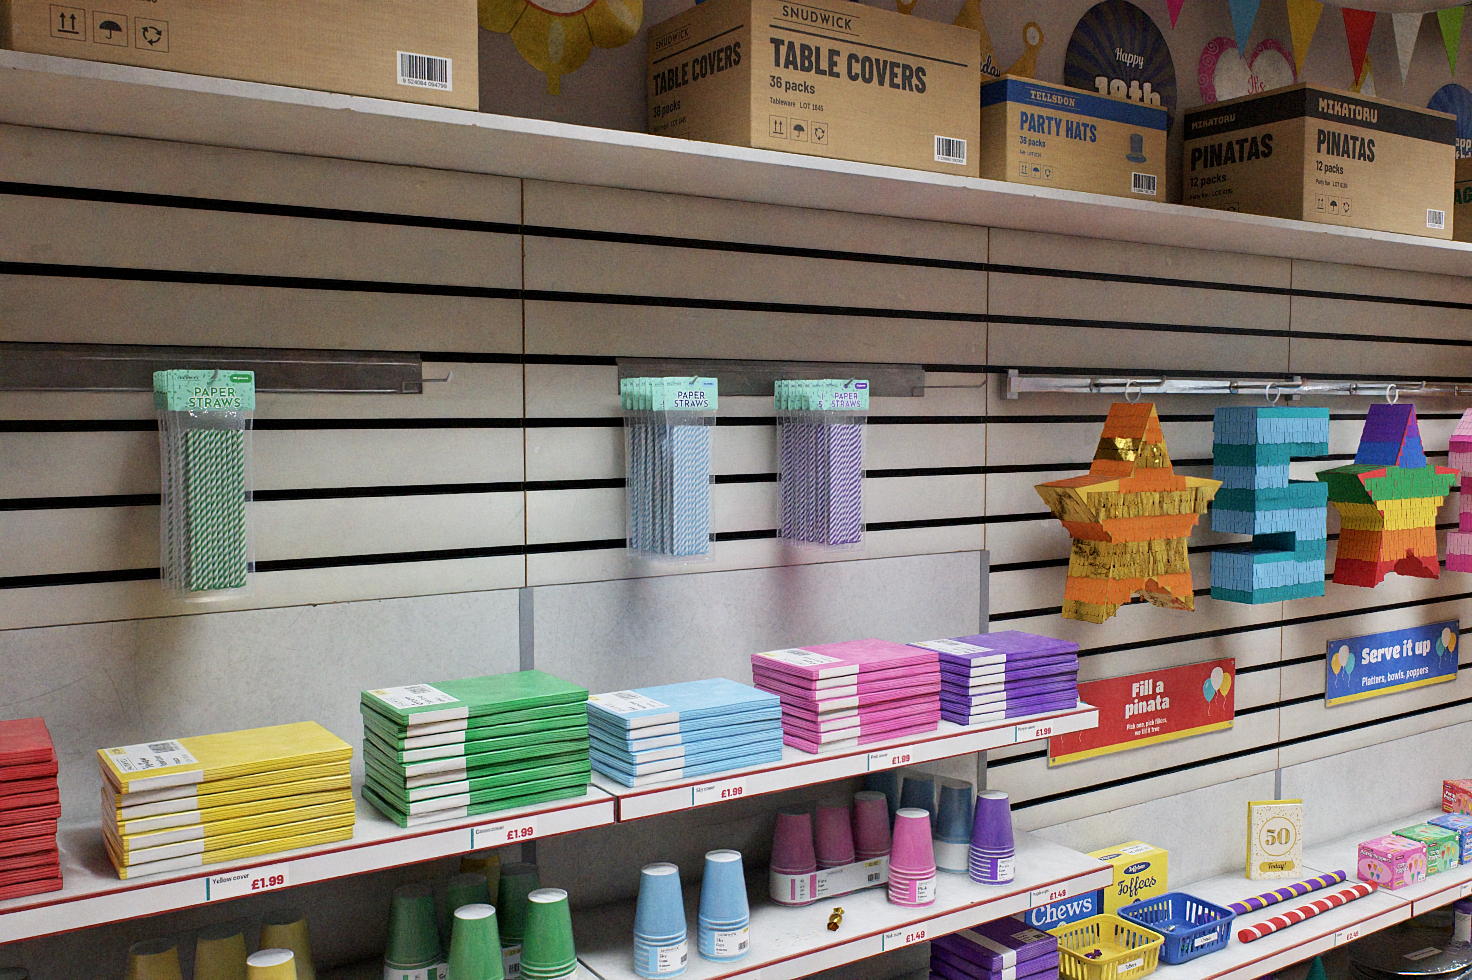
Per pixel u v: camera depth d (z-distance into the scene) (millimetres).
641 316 2154
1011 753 2684
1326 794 3316
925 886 2148
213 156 1776
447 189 1960
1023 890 2232
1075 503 2508
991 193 2177
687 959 1921
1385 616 3422
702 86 1992
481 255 1995
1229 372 3032
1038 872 2317
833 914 2081
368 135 1714
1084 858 2389
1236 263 3005
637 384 2059
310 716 1888
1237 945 2683
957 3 2526
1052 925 2625
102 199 1716
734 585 2284
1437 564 3193
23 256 1658
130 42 1442
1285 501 2838
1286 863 3061
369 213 1897
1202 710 3011
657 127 2105
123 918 1482
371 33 1584
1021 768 2702
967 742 2195
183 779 1533
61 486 1695
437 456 1973
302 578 1872
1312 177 2650
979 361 2577
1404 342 3404
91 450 1712
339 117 1607
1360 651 3355
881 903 2172
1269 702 3162
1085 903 2672
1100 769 2837
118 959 1763
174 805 1535
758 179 2044
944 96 2099
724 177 2027
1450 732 3633
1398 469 3076
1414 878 3028
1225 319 2993
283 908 1881
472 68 1655
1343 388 3199
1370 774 3422
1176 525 2641
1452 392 3476
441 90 1635
